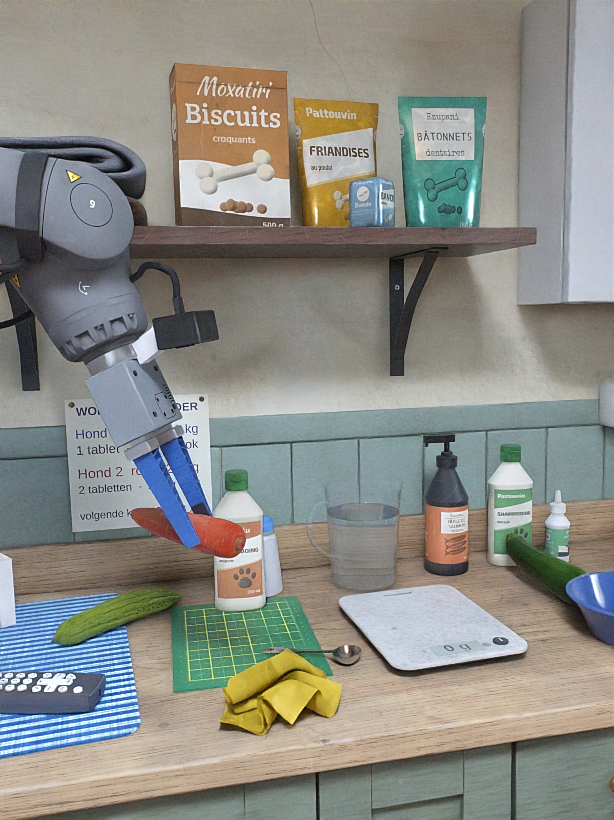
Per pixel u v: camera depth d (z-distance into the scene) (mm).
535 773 786
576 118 1072
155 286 1127
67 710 765
